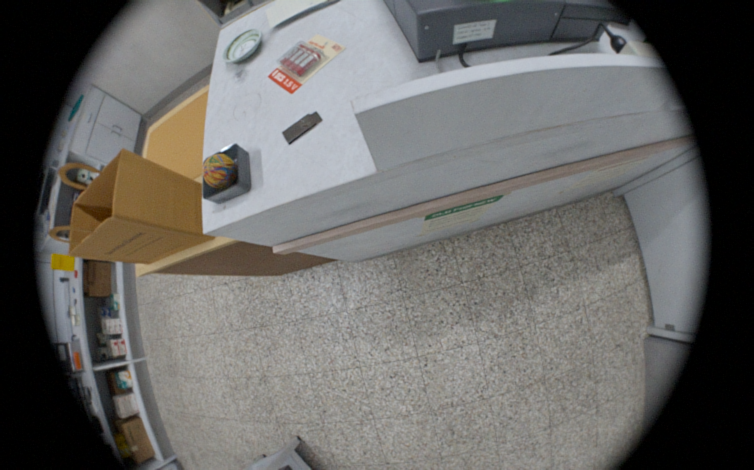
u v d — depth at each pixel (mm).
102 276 1365
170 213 359
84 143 1173
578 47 237
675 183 573
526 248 1053
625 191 891
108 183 316
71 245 292
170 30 1210
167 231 359
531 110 205
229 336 1289
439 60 288
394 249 1056
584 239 994
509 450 889
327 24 346
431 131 218
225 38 412
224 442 1184
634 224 881
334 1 356
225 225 312
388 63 303
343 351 1147
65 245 1037
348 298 1187
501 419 935
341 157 291
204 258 550
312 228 441
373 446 1030
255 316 1274
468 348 1034
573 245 1003
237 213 310
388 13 324
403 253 1170
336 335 1167
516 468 855
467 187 417
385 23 320
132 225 295
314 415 1116
